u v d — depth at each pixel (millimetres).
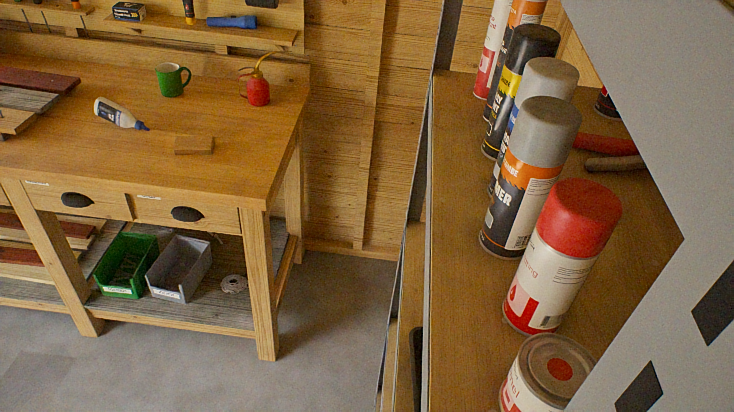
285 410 1867
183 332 2082
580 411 144
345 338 2118
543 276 489
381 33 1721
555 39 663
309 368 2002
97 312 1941
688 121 113
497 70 821
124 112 1548
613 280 618
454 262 621
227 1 1686
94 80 1795
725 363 89
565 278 480
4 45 1878
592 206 444
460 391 493
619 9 158
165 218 1528
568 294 497
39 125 1567
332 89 1932
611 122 907
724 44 104
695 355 97
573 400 150
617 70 154
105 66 1877
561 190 458
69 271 1785
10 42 1867
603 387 132
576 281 484
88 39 1834
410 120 1987
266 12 1697
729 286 90
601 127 891
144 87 1785
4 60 1854
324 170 2198
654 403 109
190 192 1399
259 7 1638
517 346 536
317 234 2466
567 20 1584
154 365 1962
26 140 1507
